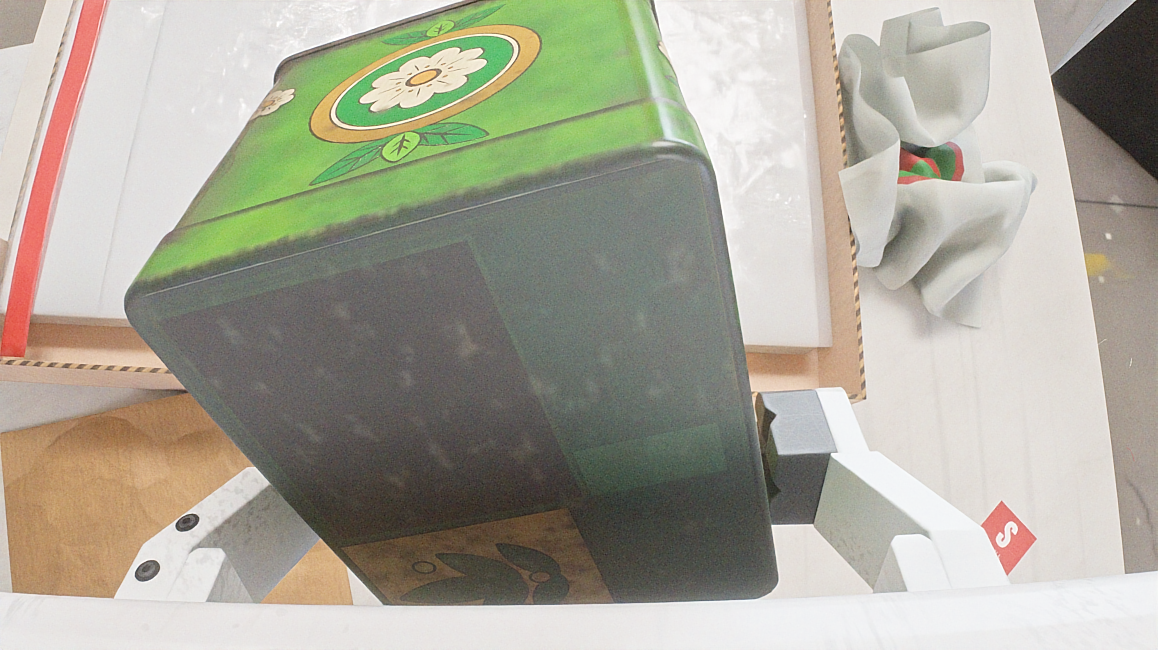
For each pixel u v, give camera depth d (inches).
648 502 3.89
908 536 3.77
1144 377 54.47
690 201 2.67
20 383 15.69
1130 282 56.58
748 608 3.20
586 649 3.05
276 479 3.66
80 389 15.75
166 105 16.53
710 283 2.93
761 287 16.25
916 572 3.58
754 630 3.09
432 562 4.22
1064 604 3.06
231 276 2.82
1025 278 17.92
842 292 15.60
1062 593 3.11
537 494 3.81
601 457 3.63
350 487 3.72
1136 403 53.85
